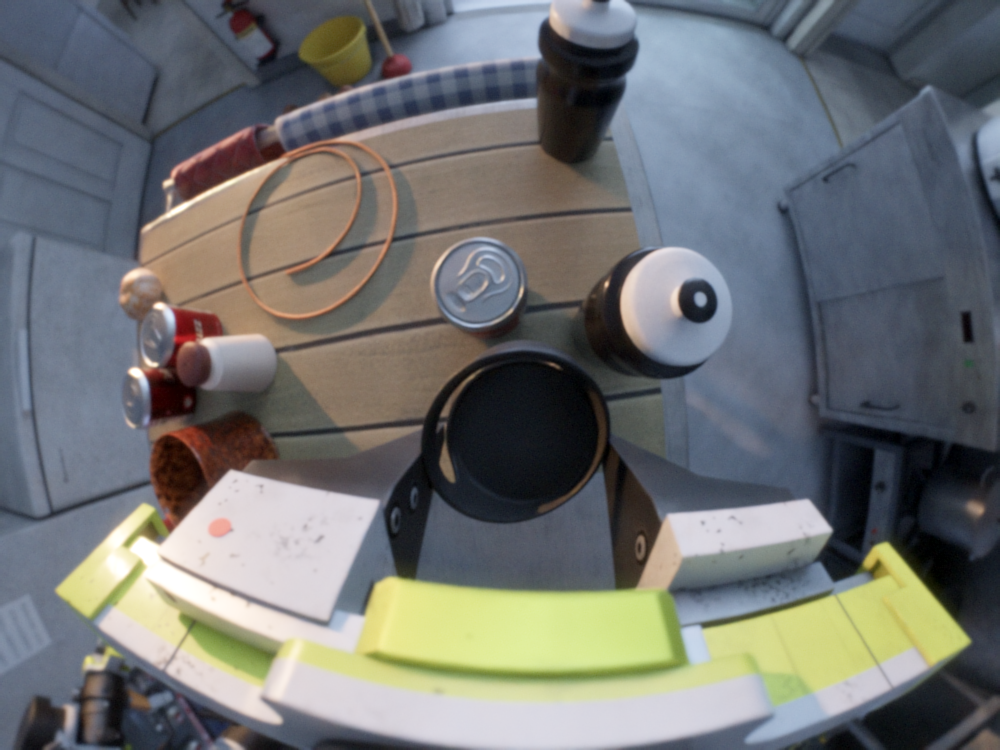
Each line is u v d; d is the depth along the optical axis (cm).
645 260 16.5
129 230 124.9
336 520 5.9
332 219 35.0
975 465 66.2
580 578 35.2
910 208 55.5
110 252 113.6
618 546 9.1
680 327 16.1
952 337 50.8
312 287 35.2
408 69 122.3
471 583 35.7
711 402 123.7
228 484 6.2
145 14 129.9
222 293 35.7
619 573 8.6
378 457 8.9
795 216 108.2
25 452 48.0
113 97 100.9
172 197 38.1
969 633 53.2
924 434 60.3
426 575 35.8
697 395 123.9
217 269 35.7
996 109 37.4
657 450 34.4
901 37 93.3
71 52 67.1
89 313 76.2
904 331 68.0
